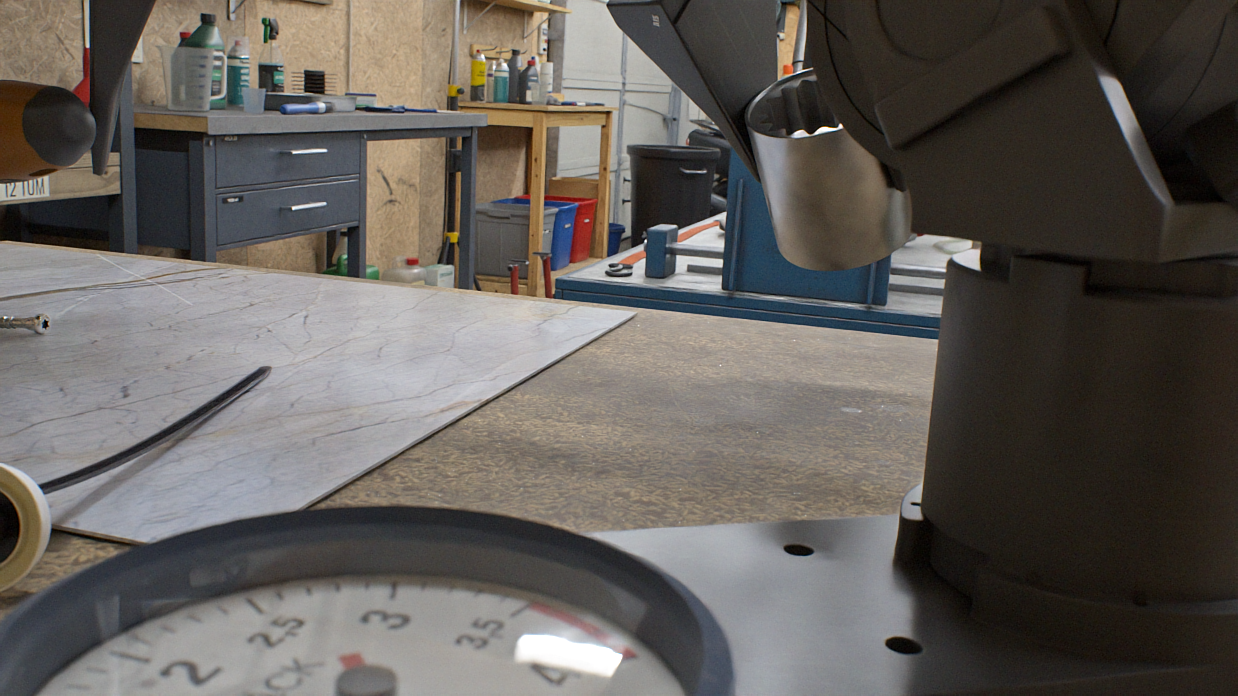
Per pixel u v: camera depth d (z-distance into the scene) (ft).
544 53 19.477
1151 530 0.608
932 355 1.502
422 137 11.651
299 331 1.433
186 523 0.808
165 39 10.649
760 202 5.039
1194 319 0.586
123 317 1.463
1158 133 0.661
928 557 0.728
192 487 0.879
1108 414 0.604
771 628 0.626
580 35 21.351
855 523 0.789
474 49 16.845
